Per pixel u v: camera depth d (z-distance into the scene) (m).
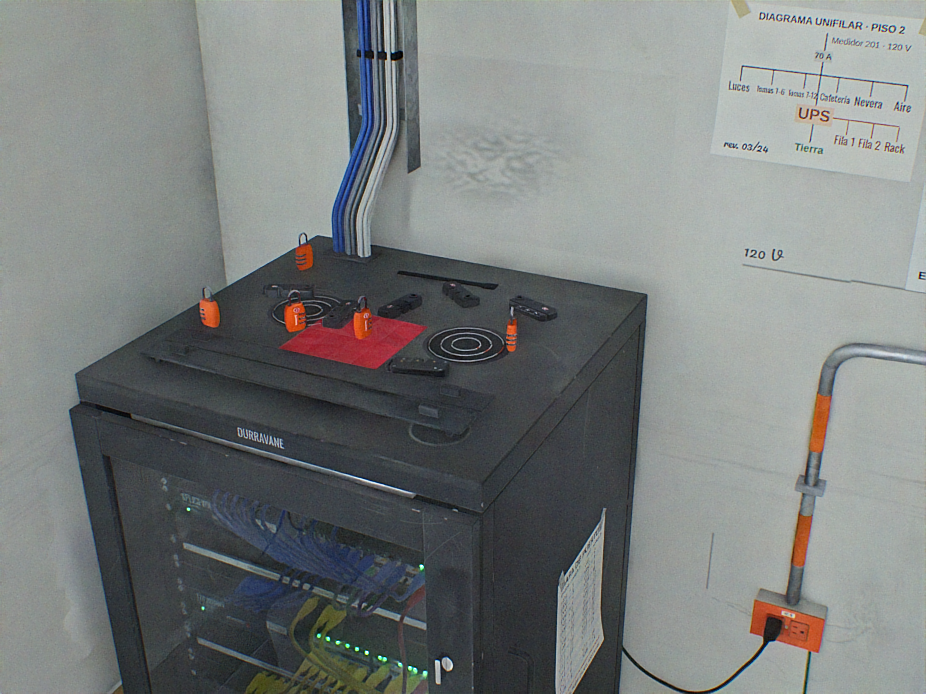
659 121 1.631
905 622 1.782
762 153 1.572
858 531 1.754
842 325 1.629
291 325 1.542
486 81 1.732
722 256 1.671
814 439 1.691
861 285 1.592
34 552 1.827
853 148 1.517
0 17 1.562
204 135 2.014
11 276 1.672
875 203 1.537
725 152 1.594
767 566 1.858
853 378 1.655
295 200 2.000
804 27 1.485
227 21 1.909
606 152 1.689
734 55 1.542
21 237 1.675
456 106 1.774
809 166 1.549
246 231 2.083
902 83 1.457
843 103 1.502
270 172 2.000
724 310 1.706
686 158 1.635
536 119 1.720
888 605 1.783
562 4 1.626
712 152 1.602
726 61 1.550
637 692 2.106
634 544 1.966
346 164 1.917
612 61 1.626
